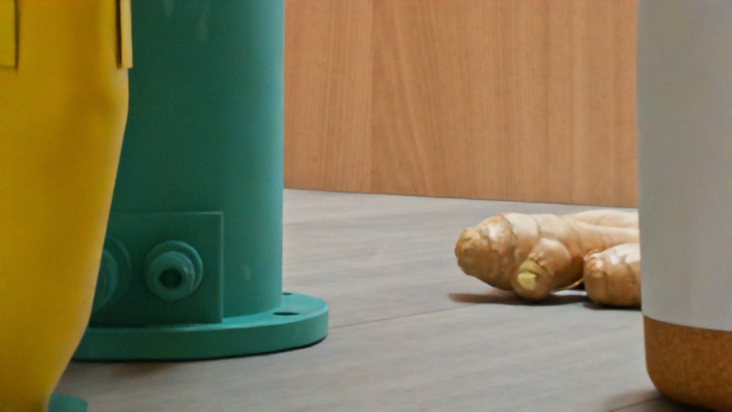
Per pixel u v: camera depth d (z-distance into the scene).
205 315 0.551
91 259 0.324
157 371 0.523
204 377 0.513
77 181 0.314
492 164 1.313
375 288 0.741
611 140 1.251
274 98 0.581
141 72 0.548
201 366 0.533
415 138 1.354
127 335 0.537
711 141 0.449
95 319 0.548
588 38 1.258
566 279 0.693
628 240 0.707
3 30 0.307
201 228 0.549
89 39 0.311
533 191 1.292
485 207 1.237
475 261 0.692
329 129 1.404
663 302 0.467
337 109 1.399
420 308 0.676
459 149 1.330
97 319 0.548
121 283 0.538
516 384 0.506
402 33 1.357
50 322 0.321
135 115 0.548
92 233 0.322
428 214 1.166
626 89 1.242
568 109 1.271
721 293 0.451
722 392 0.454
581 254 0.696
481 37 1.313
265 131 0.575
